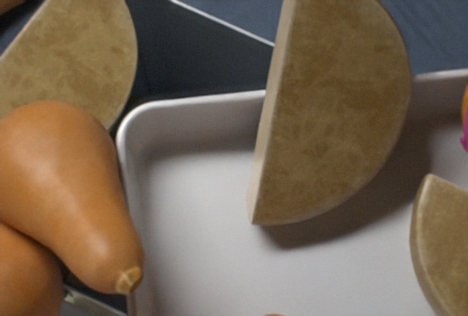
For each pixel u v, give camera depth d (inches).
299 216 20.46
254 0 31.23
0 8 30.18
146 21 25.04
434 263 19.99
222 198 21.55
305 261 21.11
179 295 20.96
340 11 18.66
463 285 19.83
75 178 18.33
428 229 20.19
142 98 27.49
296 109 19.44
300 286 20.96
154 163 21.81
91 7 21.76
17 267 19.11
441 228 20.17
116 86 21.63
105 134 19.61
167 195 21.59
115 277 17.34
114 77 21.64
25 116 19.09
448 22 30.91
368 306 20.82
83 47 21.57
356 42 18.96
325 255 21.14
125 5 22.01
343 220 21.36
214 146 21.90
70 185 18.21
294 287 20.96
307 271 21.05
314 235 21.27
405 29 30.87
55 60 21.38
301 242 21.23
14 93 21.03
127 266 17.41
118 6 21.93
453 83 20.86
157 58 27.31
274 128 19.54
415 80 20.58
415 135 21.89
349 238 21.24
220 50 24.54
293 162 19.89
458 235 20.10
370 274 21.01
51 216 18.09
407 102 19.66
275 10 31.12
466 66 30.48
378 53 19.11
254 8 31.15
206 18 23.08
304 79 19.16
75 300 23.48
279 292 20.93
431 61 30.55
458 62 30.52
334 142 19.82
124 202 18.67
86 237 17.54
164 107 20.51
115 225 17.70
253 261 21.13
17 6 31.31
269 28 30.95
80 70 21.47
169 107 20.52
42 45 21.36
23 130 18.85
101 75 21.57
